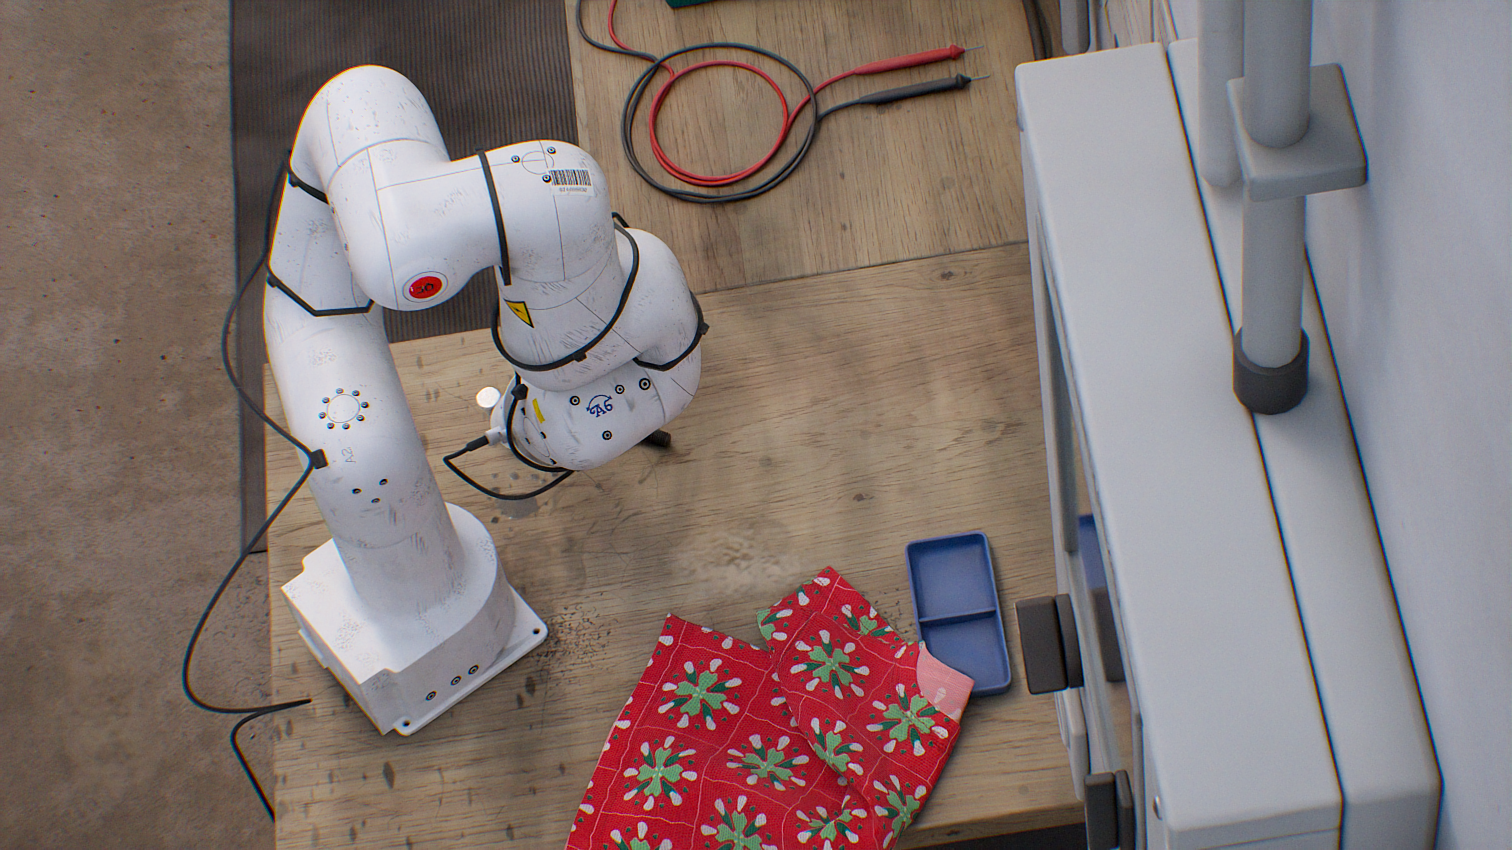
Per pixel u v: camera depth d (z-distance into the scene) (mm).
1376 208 1197
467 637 2227
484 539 2253
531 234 1937
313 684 2292
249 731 3276
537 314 2007
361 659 2210
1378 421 1273
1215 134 1378
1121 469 1345
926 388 2373
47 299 3623
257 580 3378
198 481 3458
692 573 2307
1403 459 1226
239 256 3621
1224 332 1378
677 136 2535
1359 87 1192
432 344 2449
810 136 2510
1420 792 1250
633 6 2617
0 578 3418
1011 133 2498
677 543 2323
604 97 2567
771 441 2363
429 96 3721
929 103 2524
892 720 2205
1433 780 1250
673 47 2587
